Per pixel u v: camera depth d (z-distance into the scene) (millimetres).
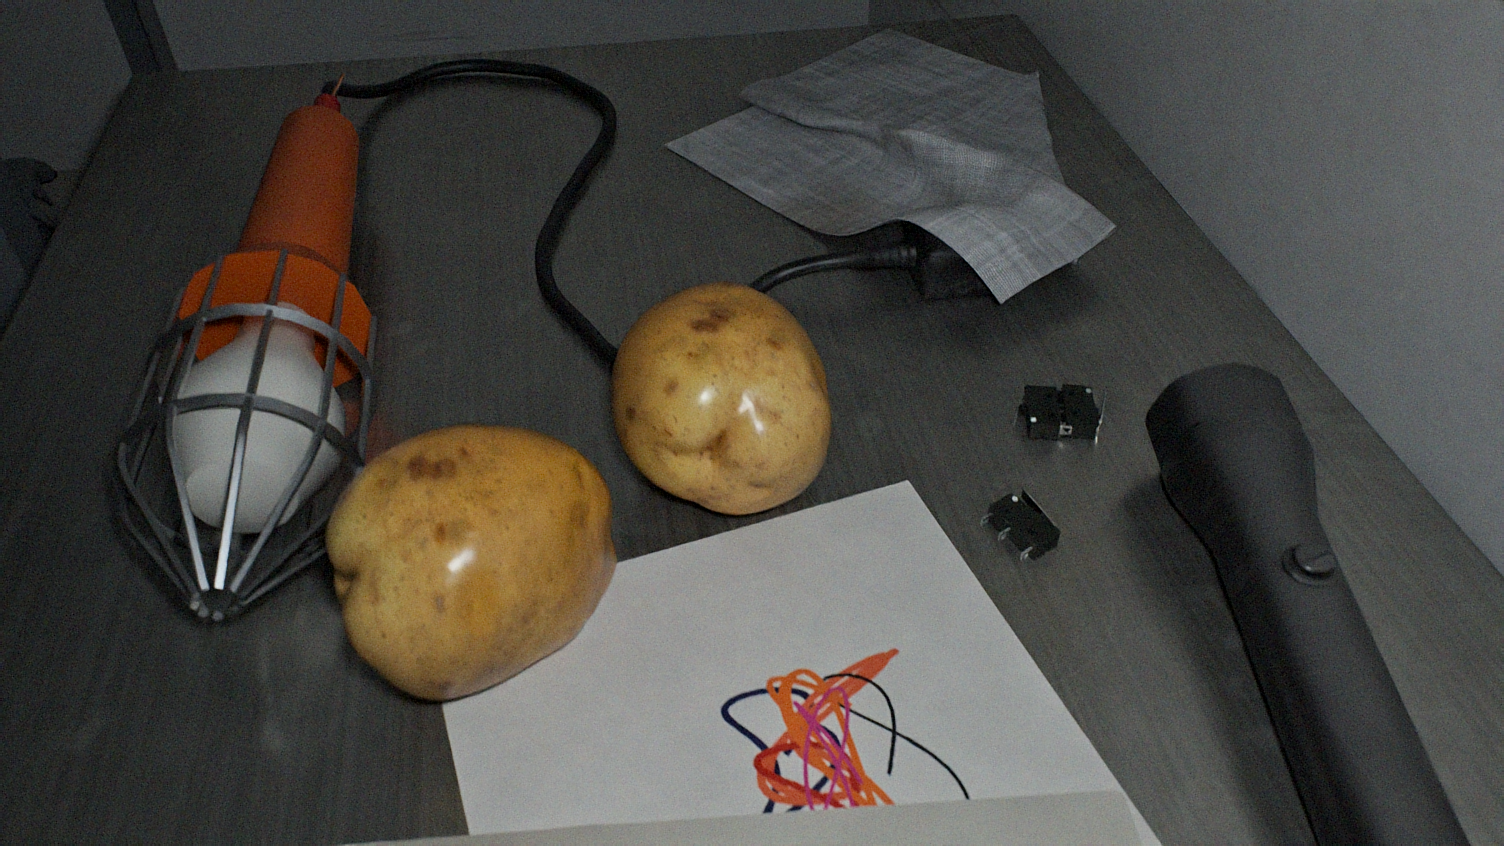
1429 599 366
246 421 327
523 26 1012
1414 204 401
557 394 438
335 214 453
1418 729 331
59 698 337
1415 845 271
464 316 475
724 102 619
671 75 643
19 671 344
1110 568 375
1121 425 427
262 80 635
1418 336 406
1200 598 366
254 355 360
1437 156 388
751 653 348
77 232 520
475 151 578
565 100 620
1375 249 422
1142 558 378
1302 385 444
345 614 301
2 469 407
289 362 364
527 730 328
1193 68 528
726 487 358
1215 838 305
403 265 503
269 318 363
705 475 358
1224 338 466
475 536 296
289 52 992
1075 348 461
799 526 387
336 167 479
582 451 415
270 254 394
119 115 603
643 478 405
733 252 512
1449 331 391
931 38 681
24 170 847
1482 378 380
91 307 478
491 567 297
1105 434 423
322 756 322
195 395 347
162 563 328
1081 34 636
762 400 349
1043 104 619
